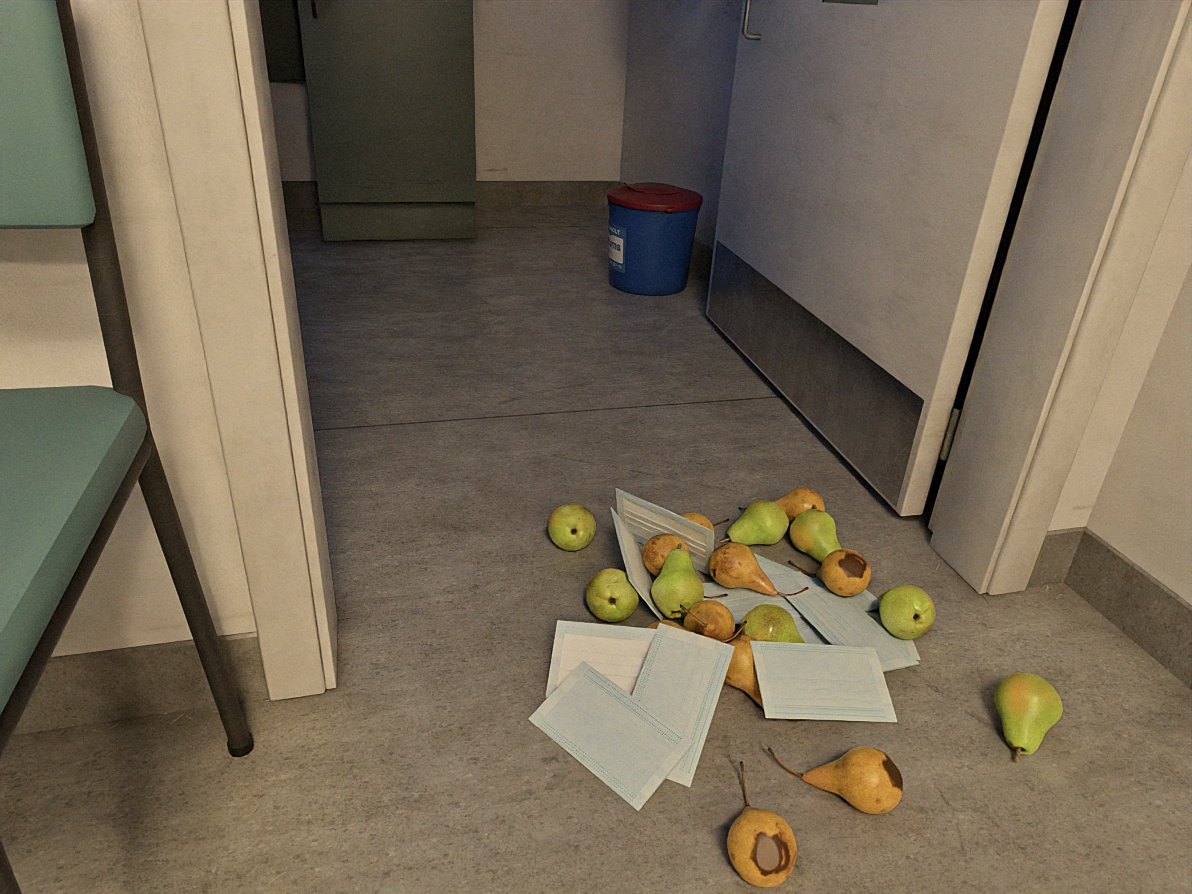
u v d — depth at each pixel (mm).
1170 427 1094
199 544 884
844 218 1498
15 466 552
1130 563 1164
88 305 744
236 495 850
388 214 2739
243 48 674
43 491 527
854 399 1501
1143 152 937
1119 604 1186
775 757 934
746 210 1916
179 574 761
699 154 2548
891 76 1331
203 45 659
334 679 1007
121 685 936
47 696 918
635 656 1026
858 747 901
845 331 1519
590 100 3192
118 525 850
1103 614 1215
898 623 1106
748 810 858
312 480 918
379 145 2576
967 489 1248
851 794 874
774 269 1791
